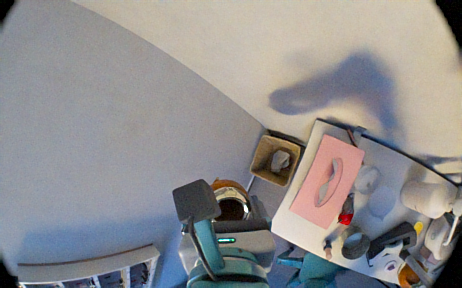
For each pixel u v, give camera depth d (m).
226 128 0.659
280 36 0.144
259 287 0.063
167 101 0.381
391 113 0.137
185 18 0.163
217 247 0.080
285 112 0.469
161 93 0.356
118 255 0.349
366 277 0.488
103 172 0.286
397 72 0.074
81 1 0.094
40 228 0.125
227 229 0.136
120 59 0.236
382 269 0.138
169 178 0.486
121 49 0.227
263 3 0.102
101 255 0.299
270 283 0.968
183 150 0.497
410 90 0.073
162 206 0.498
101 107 0.243
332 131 0.322
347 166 0.239
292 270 0.907
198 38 0.215
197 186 0.083
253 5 0.109
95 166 0.264
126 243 0.390
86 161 0.242
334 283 0.536
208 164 0.646
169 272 0.715
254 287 0.063
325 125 0.334
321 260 0.633
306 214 0.270
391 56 0.066
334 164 0.239
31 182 0.120
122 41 0.220
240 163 0.919
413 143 0.138
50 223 0.156
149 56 0.287
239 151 0.846
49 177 0.163
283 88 0.296
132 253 0.395
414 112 0.089
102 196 0.293
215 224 0.145
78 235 0.230
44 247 0.121
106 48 0.200
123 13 0.154
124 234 0.377
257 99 0.463
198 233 0.082
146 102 0.331
